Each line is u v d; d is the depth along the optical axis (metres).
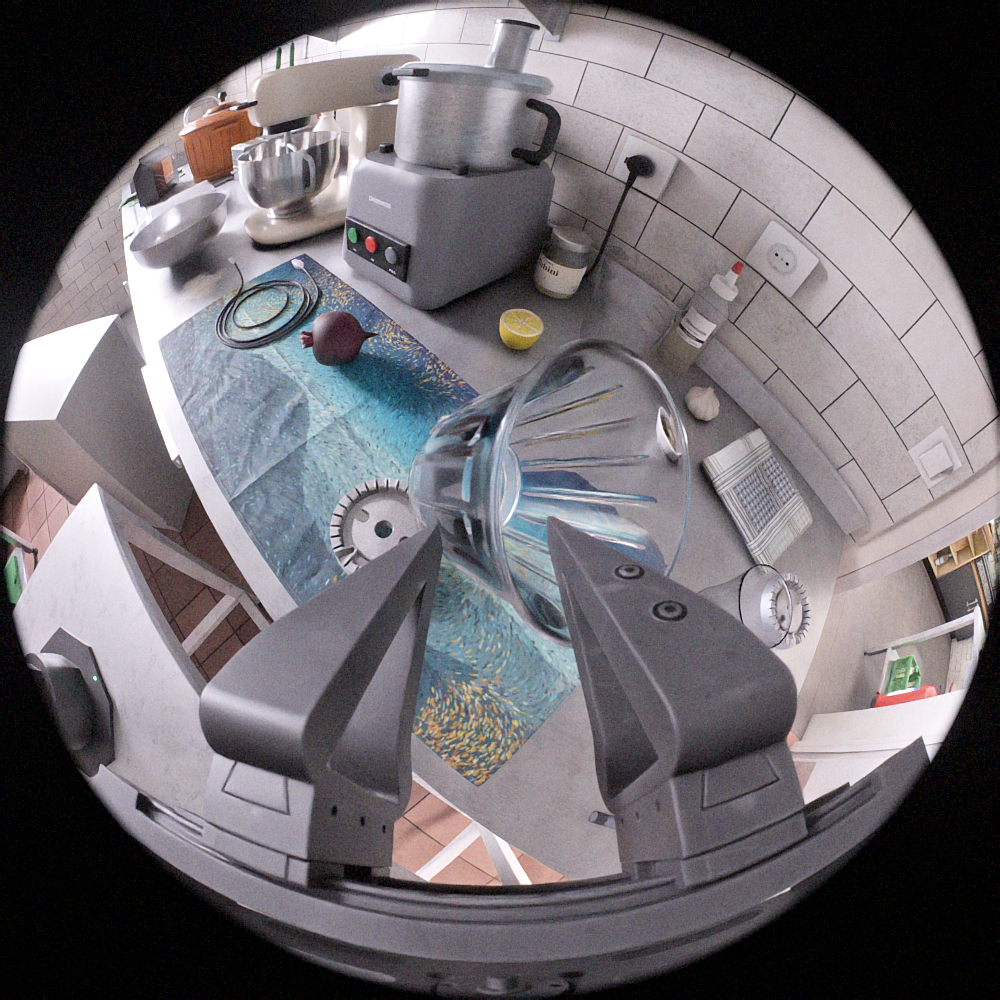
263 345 0.424
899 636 1.581
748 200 0.332
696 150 0.324
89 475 0.709
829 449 0.472
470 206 0.365
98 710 0.221
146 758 0.230
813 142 0.193
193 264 0.480
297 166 0.402
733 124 0.254
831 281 0.319
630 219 0.484
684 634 0.051
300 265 0.489
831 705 1.284
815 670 1.354
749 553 0.438
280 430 0.381
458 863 0.837
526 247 0.519
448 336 0.483
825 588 0.446
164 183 0.602
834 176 0.208
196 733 0.273
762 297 0.422
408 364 0.450
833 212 0.249
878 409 0.362
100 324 0.534
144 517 1.031
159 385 0.369
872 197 0.184
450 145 0.311
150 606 0.333
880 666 1.443
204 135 0.497
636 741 0.066
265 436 0.375
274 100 0.271
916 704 0.664
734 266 0.383
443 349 0.471
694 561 0.416
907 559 0.416
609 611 0.060
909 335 0.260
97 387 0.558
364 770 0.066
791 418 0.493
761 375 0.505
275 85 0.244
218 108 0.461
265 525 0.337
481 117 0.277
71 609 0.263
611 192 0.467
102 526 0.326
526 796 0.281
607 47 0.246
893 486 0.392
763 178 0.290
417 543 0.094
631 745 0.066
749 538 0.428
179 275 0.463
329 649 0.053
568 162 0.467
